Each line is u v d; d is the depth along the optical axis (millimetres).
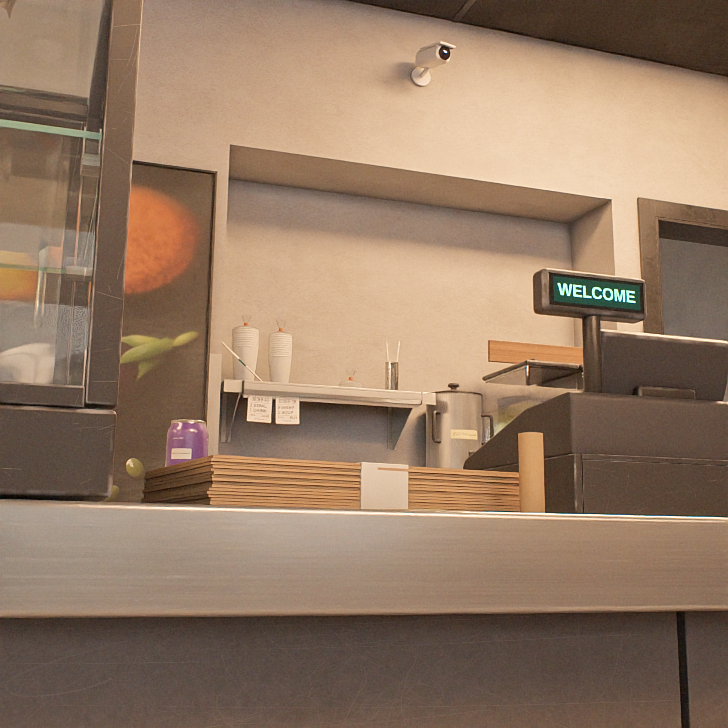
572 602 543
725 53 3742
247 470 758
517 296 3765
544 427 1370
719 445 1372
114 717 501
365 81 3379
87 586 462
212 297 3061
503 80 3566
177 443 1329
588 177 3610
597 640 599
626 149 3691
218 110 3182
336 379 3463
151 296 2976
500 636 578
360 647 550
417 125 3414
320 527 504
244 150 3222
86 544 465
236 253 3428
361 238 3595
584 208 3725
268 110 3240
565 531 549
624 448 1320
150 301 2972
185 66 3172
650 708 602
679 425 1356
